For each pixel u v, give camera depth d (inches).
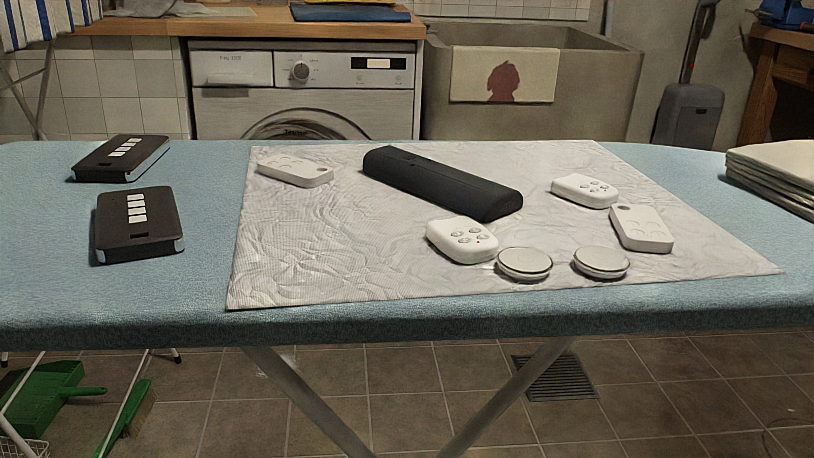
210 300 15.75
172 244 17.73
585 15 86.60
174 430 57.72
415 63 64.82
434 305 16.00
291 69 63.27
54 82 61.34
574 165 26.37
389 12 63.37
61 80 61.33
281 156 24.83
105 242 17.15
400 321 15.79
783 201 22.77
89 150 26.11
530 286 16.89
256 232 19.35
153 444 56.00
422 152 27.22
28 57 60.02
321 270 17.33
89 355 67.49
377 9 72.18
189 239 18.83
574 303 16.35
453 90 65.80
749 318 16.92
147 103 63.25
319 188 22.94
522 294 16.56
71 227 19.30
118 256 17.21
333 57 63.17
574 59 65.73
